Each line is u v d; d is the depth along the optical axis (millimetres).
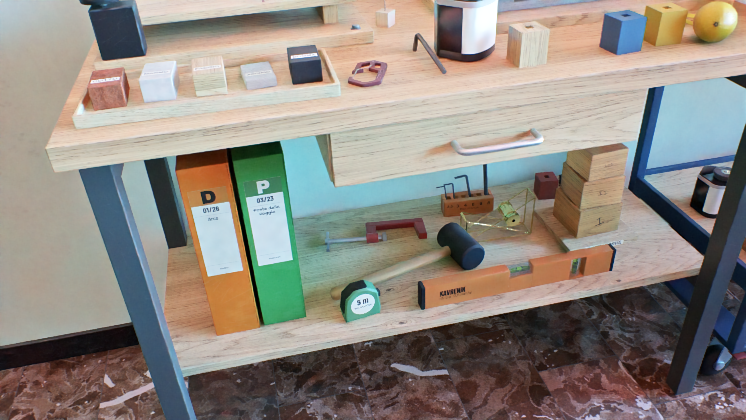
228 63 927
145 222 1426
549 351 1510
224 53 969
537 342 1537
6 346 1512
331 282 1265
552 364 1476
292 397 1430
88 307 1514
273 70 914
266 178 1005
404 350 1535
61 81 1221
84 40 1191
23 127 1252
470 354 1514
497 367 1476
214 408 1415
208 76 829
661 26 923
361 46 1002
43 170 1308
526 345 1530
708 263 1209
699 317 1262
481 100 846
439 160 896
